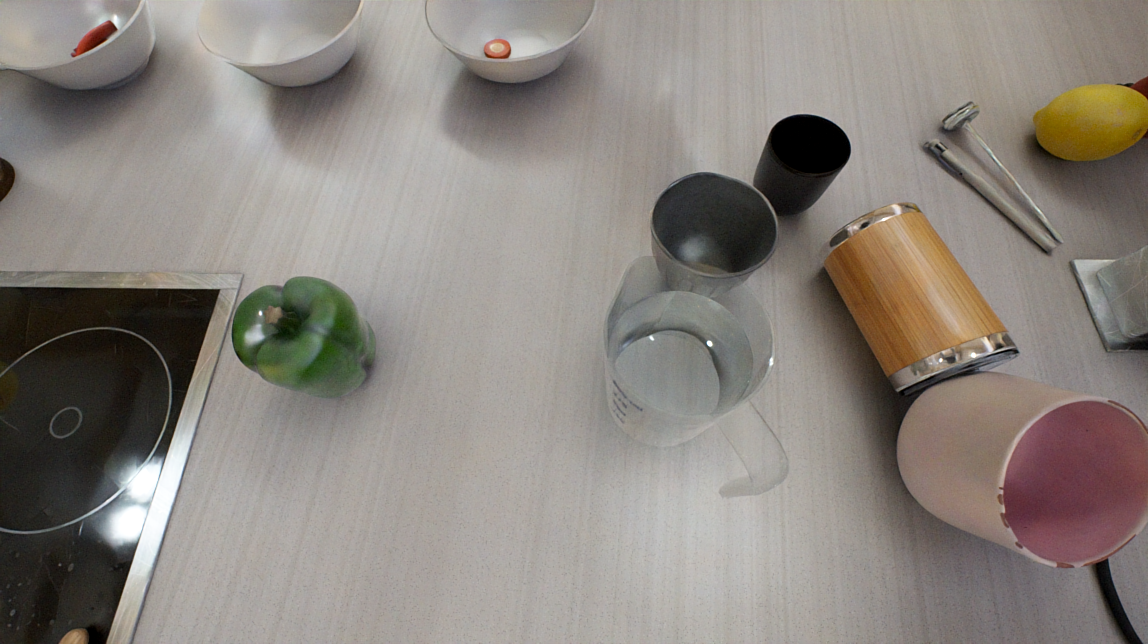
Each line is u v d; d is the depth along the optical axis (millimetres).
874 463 366
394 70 539
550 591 343
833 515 354
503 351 411
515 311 424
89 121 529
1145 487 282
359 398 401
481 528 360
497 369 405
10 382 415
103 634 340
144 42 521
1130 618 323
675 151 482
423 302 431
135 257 461
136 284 446
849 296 380
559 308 424
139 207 483
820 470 366
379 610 342
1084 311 404
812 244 437
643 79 519
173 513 372
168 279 447
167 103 535
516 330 417
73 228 476
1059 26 525
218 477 381
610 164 479
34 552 363
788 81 511
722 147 481
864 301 366
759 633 328
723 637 328
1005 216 440
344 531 363
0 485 382
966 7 541
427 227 460
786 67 518
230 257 456
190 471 383
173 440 390
